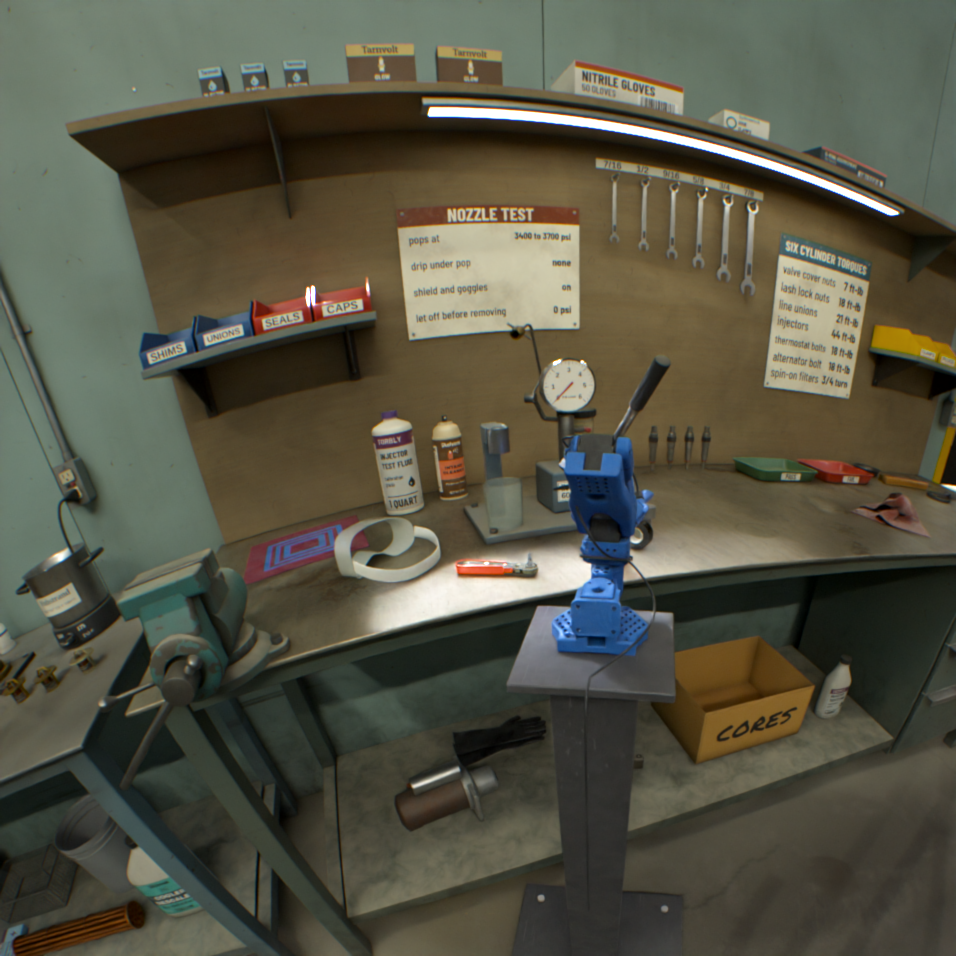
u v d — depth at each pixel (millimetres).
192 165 394
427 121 472
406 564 790
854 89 556
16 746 520
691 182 708
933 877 1419
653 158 651
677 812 1375
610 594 501
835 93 564
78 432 632
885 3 392
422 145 523
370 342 800
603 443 398
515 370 965
